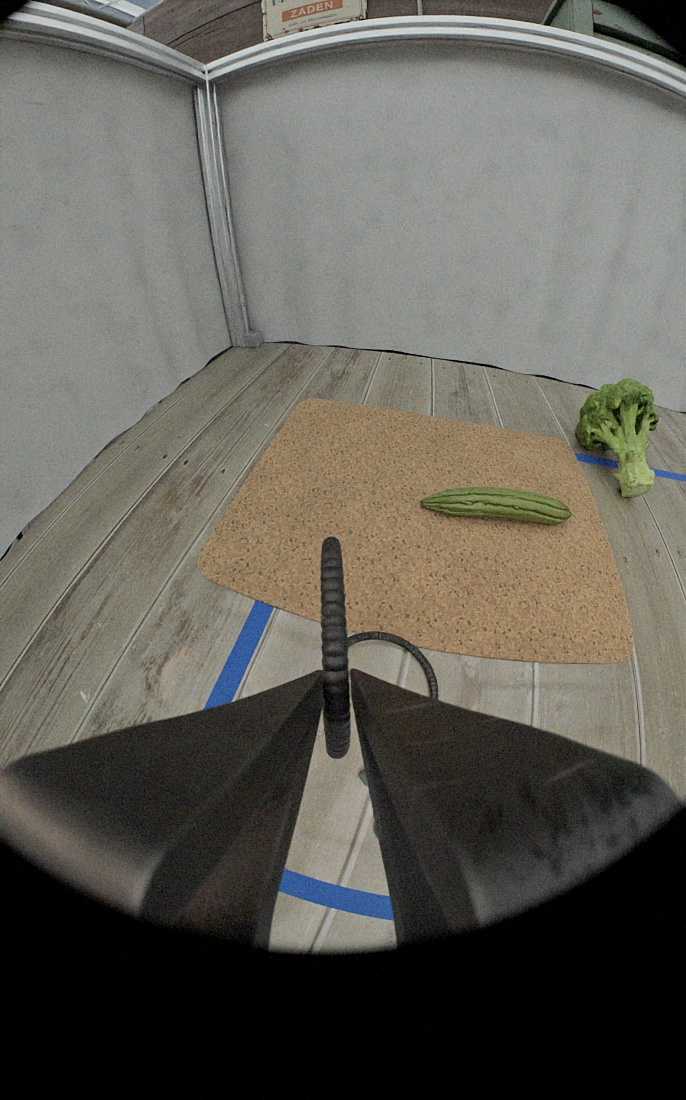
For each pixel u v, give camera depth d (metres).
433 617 0.220
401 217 0.478
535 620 0.199
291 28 0.481
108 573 0.258
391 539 0.289
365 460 0.384
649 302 0.356
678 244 0.261
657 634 0.147
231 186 0.512
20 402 0.276
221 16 0.451
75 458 0.378
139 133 0.301
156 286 0.473
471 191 0.396
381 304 0.608
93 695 0.156
